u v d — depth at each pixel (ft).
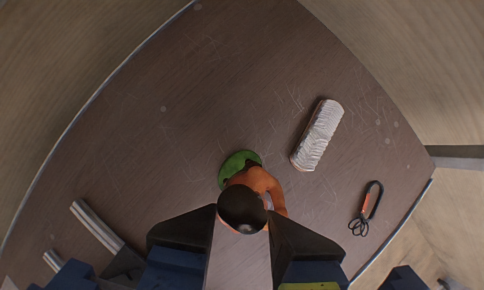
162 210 0.921
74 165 0.893
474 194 1.270
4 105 0.802
